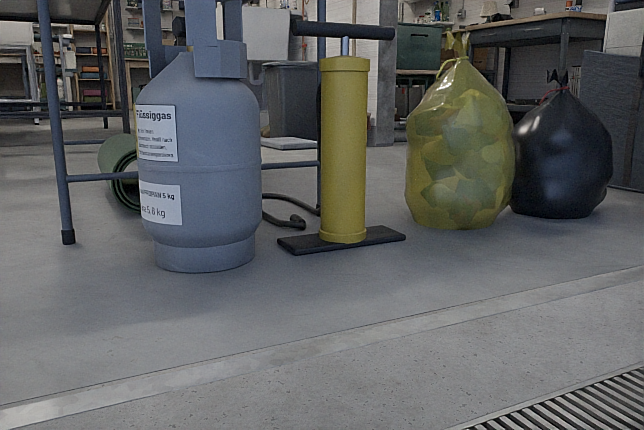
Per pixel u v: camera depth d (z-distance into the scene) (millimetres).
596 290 883
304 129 3281
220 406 557
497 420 542
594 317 779
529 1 4913
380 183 1880
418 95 5901
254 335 717
